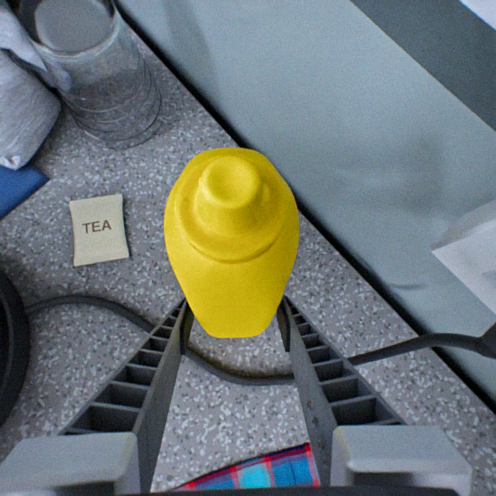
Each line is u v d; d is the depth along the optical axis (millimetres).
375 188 221
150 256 294
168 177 311
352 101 186
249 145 340
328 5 159
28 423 264
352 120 196
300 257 297
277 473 258
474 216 154
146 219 301
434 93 146
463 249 149
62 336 278
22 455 77
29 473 73
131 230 299
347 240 306
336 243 330
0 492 72
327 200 285
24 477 73
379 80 163
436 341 187
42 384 270
